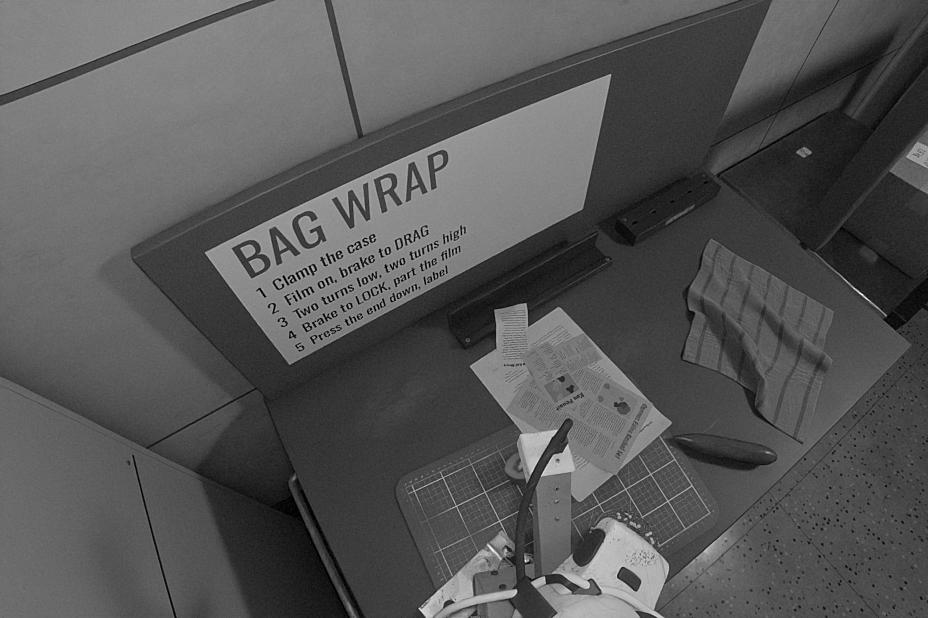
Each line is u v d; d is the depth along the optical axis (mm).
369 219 644
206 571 721
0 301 458
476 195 731
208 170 501
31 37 328
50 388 576
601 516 620
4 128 358
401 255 738
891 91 1742
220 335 641
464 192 711
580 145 780
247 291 612
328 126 549
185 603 614
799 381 804
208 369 737
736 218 1020
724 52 803
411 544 699
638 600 293
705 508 700
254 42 430
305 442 791
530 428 787
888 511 1452
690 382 819
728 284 925
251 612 784
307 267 644
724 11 723
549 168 781
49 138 383
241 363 710
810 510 1475
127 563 545
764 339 855
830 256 1101
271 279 621
